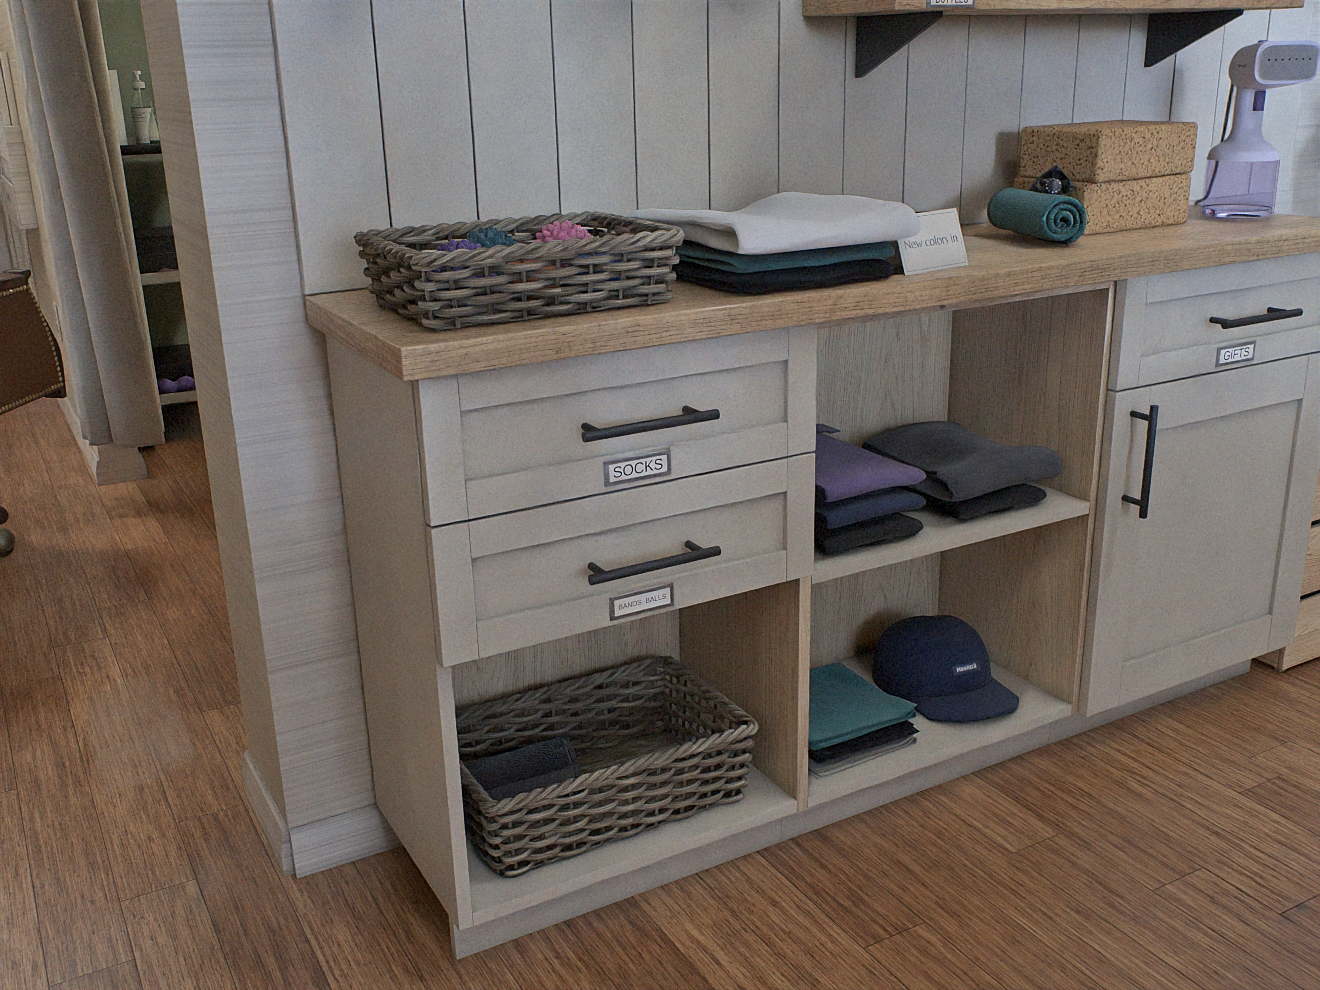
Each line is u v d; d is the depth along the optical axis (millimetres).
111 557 2967
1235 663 2142
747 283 1474
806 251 1567
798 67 1812
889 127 1918
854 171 1908
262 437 1600
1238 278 1881
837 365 1984
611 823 1646
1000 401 2010
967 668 1984
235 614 1838
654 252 1412
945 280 1580
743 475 1534
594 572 1445
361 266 1584
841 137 1879
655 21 1687
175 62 1490
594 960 1599
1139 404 1848
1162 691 2180
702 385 1479
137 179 4053
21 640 2543
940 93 1946
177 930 1674
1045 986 1535
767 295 1487
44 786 2020
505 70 1606
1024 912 1668
